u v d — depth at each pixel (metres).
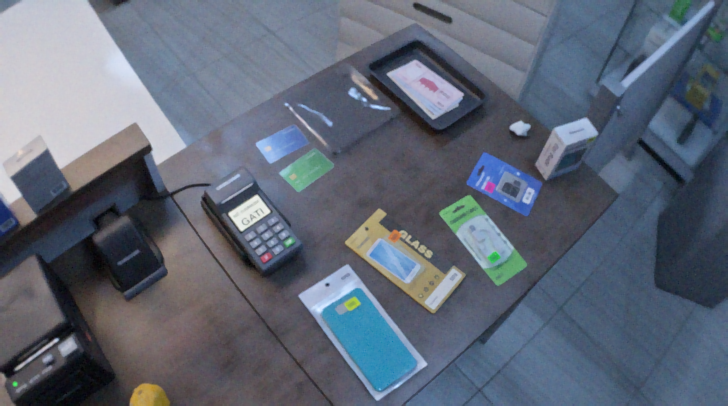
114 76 1.261
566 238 0.931
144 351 0.774
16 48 1.317
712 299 1.853
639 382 1.738
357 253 0.886
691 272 1.781
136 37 2.499
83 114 1.191
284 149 0.990
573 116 2.399
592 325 1.855
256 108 1.039
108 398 0.728
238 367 0.776
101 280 0.829
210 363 0.776
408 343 0.811
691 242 1.722
